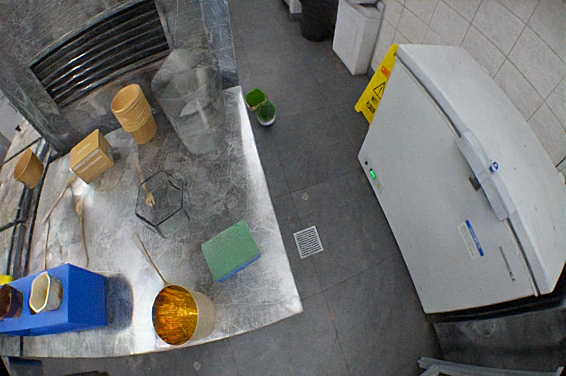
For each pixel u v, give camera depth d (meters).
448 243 0.802
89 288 0.288
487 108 0.667
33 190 0.422
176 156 0.488
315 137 1.668
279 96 1.884
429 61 0.783
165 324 0.271
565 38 0.378
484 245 0.603
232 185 0.454
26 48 0.257
